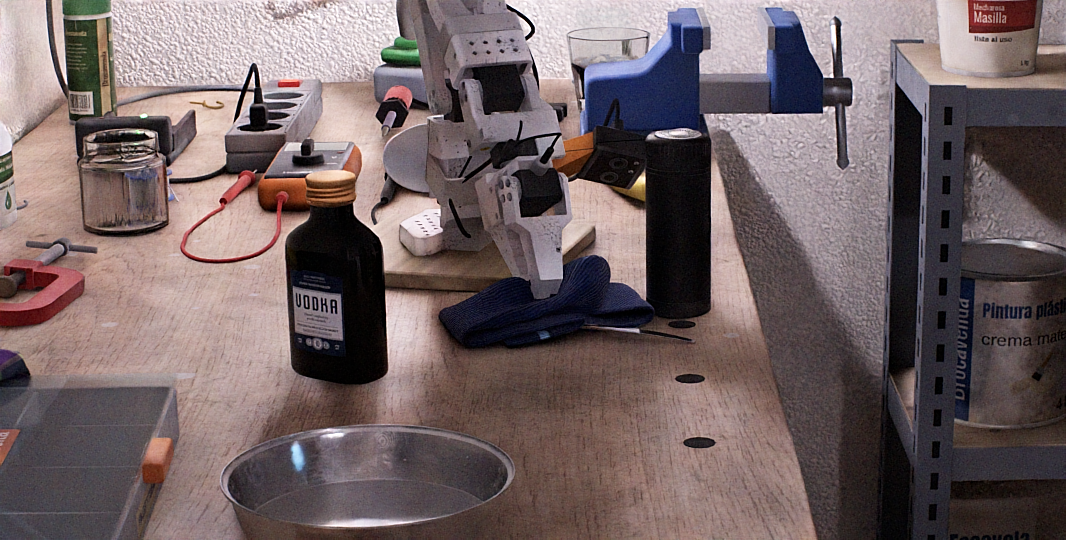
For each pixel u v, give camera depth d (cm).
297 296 137.1
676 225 148.5
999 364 228.9
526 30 244.2
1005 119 215.9
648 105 204.8
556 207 150.6
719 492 118.3
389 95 210.3
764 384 136.2
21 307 151.1
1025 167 247.7
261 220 179.9
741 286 158.2
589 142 153.9
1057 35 243.1
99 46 218.6
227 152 196.4
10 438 115.5
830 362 255.0
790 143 247.5
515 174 148.7
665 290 150.1
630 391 135.4
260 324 150.7
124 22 244.6
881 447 254.6
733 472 121.2
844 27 243.4
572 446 125.8
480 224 162.3
